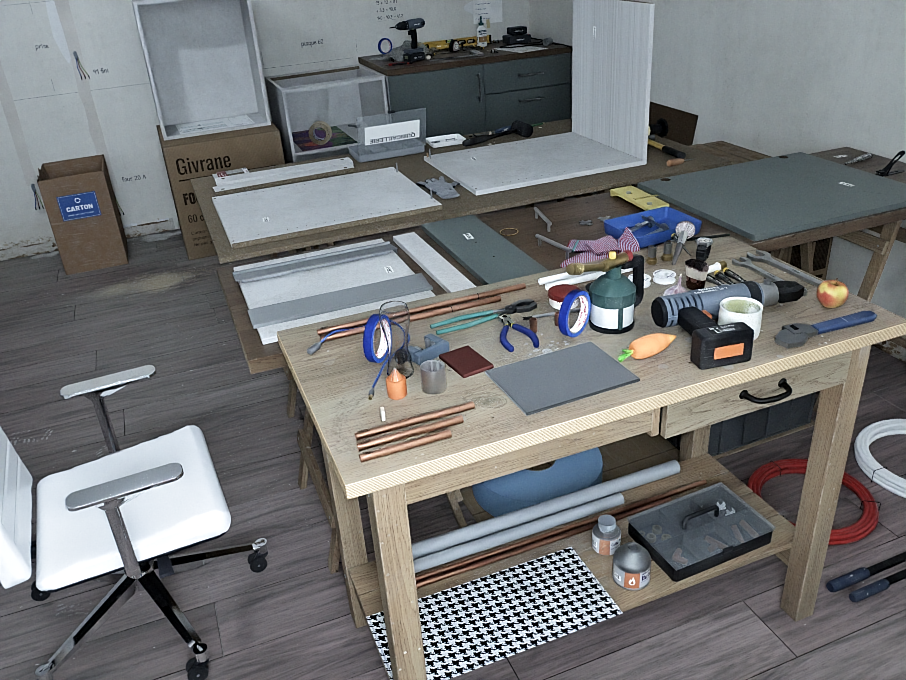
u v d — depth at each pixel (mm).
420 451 1316
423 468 1292
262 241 2535
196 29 4486
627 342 1601
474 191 2843
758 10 3391
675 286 1720
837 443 1753
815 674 1872
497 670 1941
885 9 2820
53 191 4257
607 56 3101
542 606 1830
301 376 1561
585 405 1407
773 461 2546
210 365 3417
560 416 1381
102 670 2012
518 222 2504
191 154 4304
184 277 4323
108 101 4601
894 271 3043
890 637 1950
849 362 1639
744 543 1913
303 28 4831
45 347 3671
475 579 1920
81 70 4448
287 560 2327
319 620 2117
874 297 3162
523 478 2432
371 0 4909
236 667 1997
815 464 1812
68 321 3911
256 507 2552
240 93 4719
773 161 2856
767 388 1577
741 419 2598
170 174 4307
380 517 1353
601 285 1612
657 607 2084
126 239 4941
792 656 1921
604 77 3155
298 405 3085
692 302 1617
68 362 3524
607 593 1852
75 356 3572
